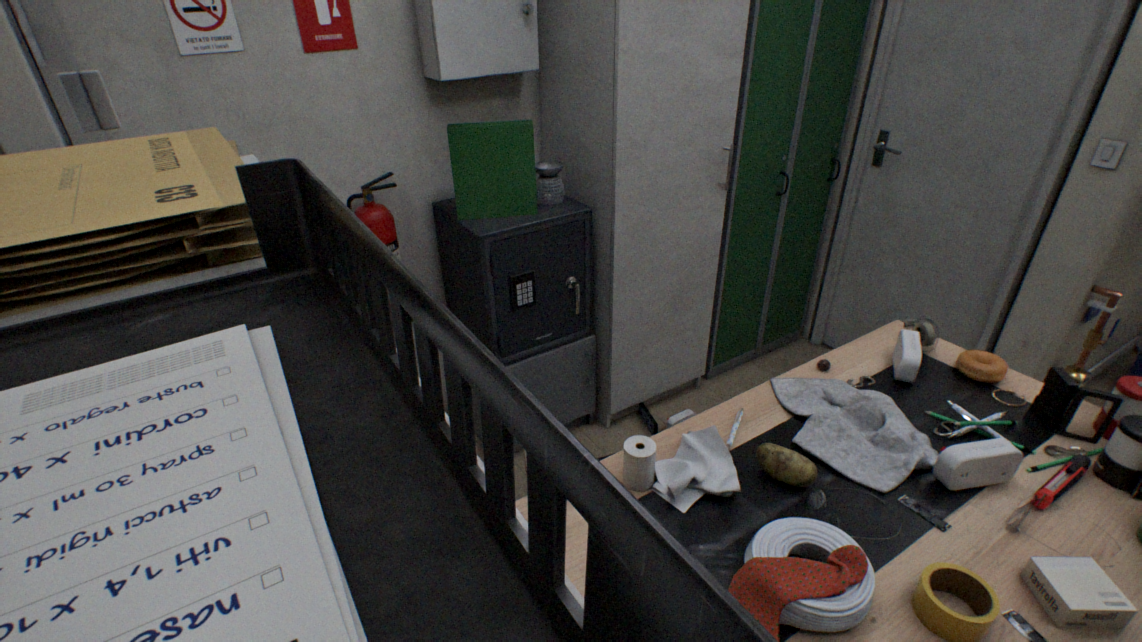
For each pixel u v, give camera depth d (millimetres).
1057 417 1127
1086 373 2257
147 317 288
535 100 2225
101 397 228
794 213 2621
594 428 2560
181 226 336
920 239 2485
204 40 1626
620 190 2009
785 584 803
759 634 79
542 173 2048
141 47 1565
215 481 188
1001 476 1017
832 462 1069
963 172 2270
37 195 357
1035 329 2198
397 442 205
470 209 1981
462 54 1862
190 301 300
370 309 240
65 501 183
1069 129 1932
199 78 1659
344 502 182
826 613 781
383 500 183
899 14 2288
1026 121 2054
